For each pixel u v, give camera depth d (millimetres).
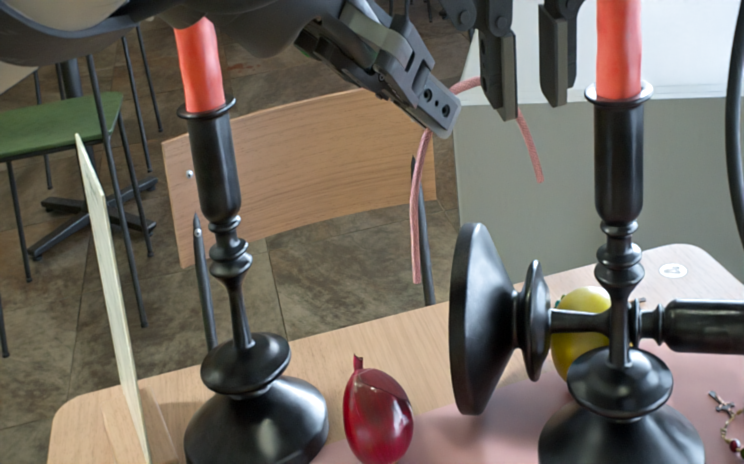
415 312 1013
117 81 4968
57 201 3581
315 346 982
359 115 1438
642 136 675
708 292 975
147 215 3484
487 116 1615
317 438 826
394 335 981
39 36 310
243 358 817
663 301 972
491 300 793
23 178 3957
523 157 1630
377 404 776
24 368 2699
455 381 786
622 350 729
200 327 2768
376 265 2949
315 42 559
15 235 3480
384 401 778
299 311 2774
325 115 1428
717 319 757
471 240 798
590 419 749
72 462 870
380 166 1466
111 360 2677
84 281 3113
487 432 826
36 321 2920
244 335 823
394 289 2812
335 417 877
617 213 685
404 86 529
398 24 506
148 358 2662
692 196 1587
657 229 1626
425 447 819
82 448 886
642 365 735
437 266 2896
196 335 2733
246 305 2842
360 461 794
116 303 785
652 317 781
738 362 865
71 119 2838
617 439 729
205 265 1407
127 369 813
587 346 811
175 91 4699
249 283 2954
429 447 819
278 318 2756
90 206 845
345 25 511
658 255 1050
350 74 550
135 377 772
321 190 1460
